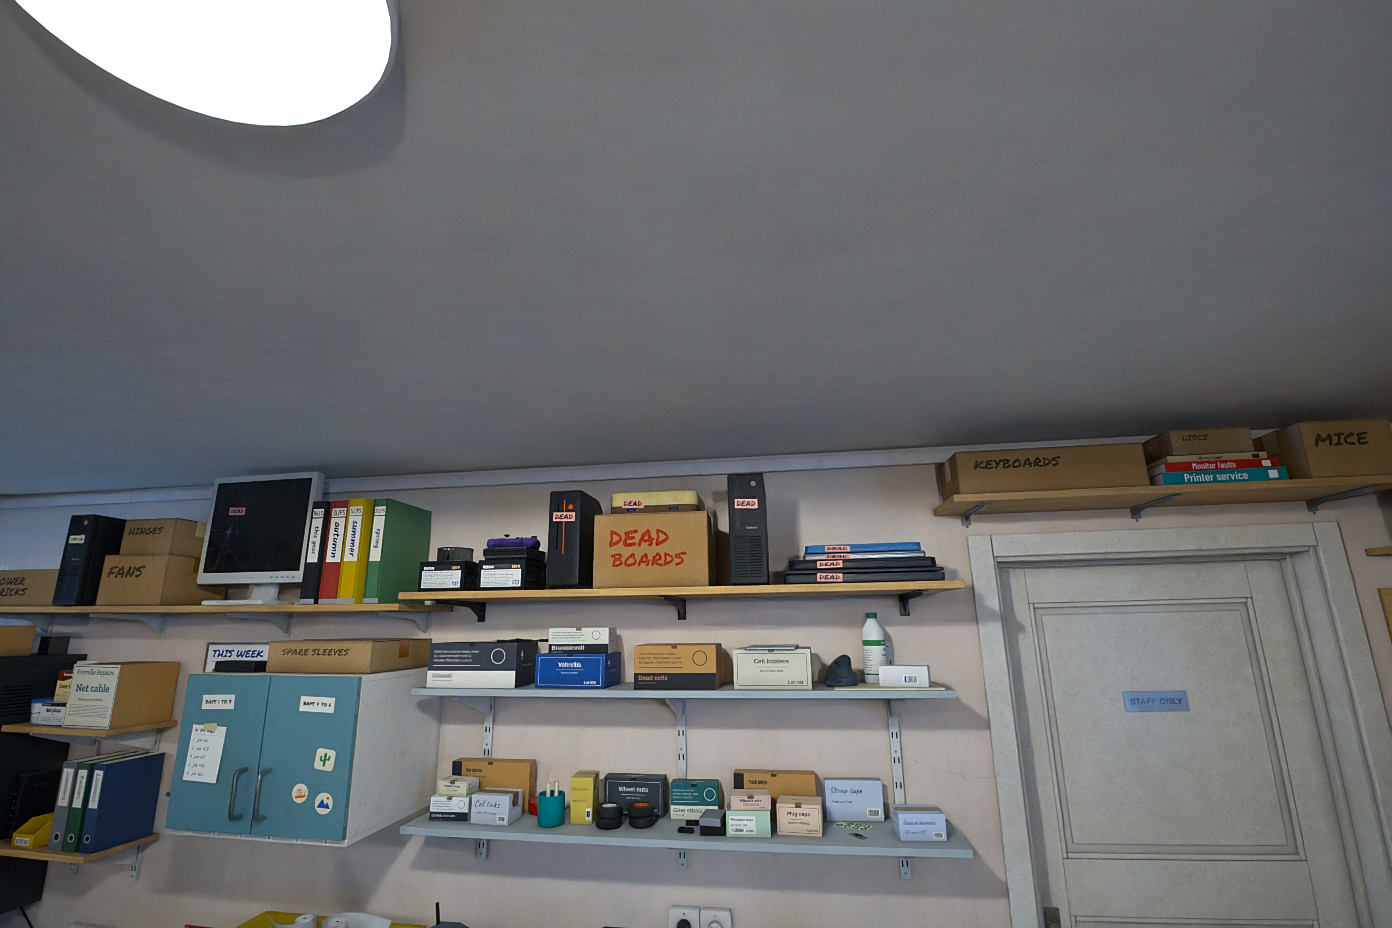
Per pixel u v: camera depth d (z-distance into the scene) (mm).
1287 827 1598
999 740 1646
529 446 1821
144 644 2148
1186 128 650
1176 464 1548
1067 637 1795
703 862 1699
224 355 1176
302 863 1870
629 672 1861
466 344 1150
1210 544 1682
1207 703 1695
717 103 619
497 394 1404
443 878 1795
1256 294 996
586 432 1695
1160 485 1560
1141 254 884
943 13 525
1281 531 1660
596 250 865
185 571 1949
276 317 1035
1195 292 990
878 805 1619
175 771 1571
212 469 2038
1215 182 733
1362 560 1624
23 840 1793
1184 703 1702
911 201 769
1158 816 1647
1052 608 1827
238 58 466
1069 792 1696
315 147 665
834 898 1628
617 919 1697
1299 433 1521
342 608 1738
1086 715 1737
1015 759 1629
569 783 1808
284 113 542
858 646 1778
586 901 1720
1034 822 1686
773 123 645
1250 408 1562
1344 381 1380
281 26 450
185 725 1598
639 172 714
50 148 651
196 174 699
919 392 1426
